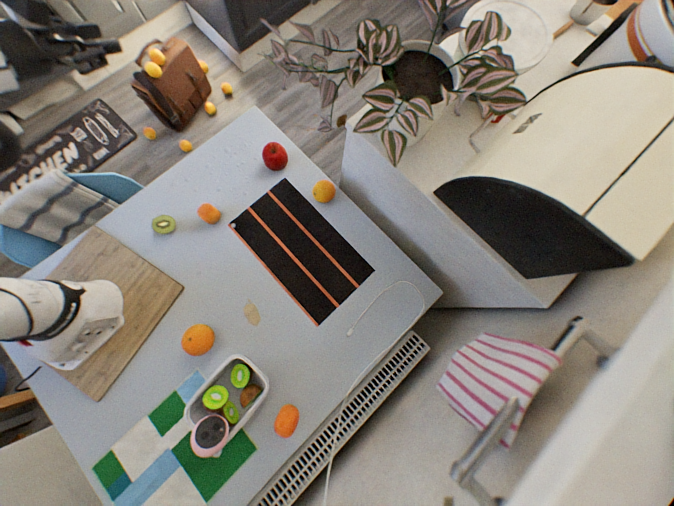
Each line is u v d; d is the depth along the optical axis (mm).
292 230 745
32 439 1109
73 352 628
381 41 451
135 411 636
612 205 362
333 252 733
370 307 701
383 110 424
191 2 1654
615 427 128
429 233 658
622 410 130
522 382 341
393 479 488
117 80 1734
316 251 732
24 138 1624
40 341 565
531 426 370
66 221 758
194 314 689
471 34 460
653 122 398
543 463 136
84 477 1155
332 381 658
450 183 493
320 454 668
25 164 1579
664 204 363
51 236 752
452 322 826
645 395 132
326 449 671
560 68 635
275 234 742
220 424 560
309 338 681
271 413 640
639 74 437
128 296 687
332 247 736
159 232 703
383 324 692
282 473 650
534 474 135
